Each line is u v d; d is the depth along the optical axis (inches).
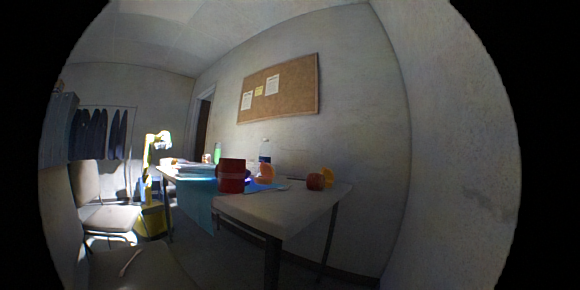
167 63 61.90
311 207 12.52
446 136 8.59
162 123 81.23
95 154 30.07
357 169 32.83
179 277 12.09
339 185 29.53
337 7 27.16
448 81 5.11
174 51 52.26
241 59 58.25
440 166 10.62
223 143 64.24
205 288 27.00
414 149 22.21
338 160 35.63
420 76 12.23
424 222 13.50
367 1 18.28
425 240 11.54
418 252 12.44
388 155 28.01
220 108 66.70
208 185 18.11
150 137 39.50
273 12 36.54
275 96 45.71
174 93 82.90
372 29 23.18
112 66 28.18
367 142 30.97
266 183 22.76
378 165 29.65
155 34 30.22
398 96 24.51
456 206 6.17
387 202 28.34
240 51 59.27
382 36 22.11
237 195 14.69
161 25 26.21
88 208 29.93
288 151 44.24
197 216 14.85
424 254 10.42
